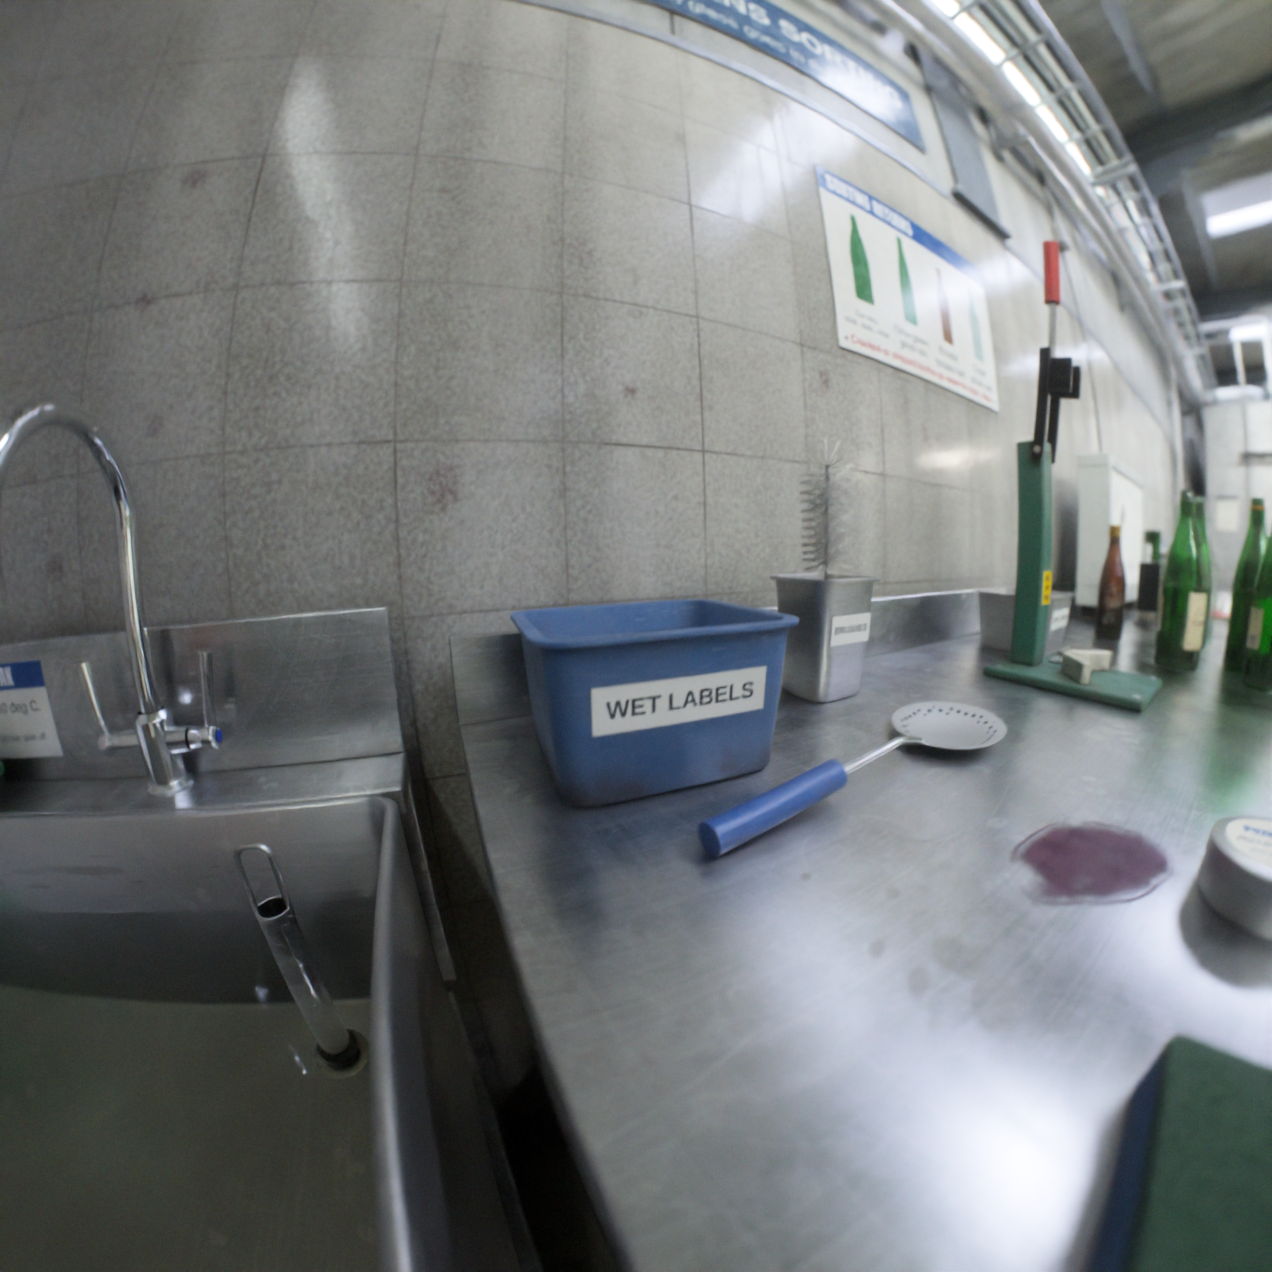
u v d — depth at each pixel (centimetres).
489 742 46.8
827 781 31.3
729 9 53.0
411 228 44.4
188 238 33.3
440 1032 29.0
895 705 52.8
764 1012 16.2
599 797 33.9
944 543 90.0
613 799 34.3
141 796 32.4
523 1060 65.9
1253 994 8.1
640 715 33.6
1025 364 102.5
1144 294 153.2
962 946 17.6
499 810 33.8
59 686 31.0
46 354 28.0
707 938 21.0
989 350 92.6
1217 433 246.4
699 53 53.2
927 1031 13.6
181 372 36.8
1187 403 242.6
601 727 32.7
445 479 51.4
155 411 36.3
